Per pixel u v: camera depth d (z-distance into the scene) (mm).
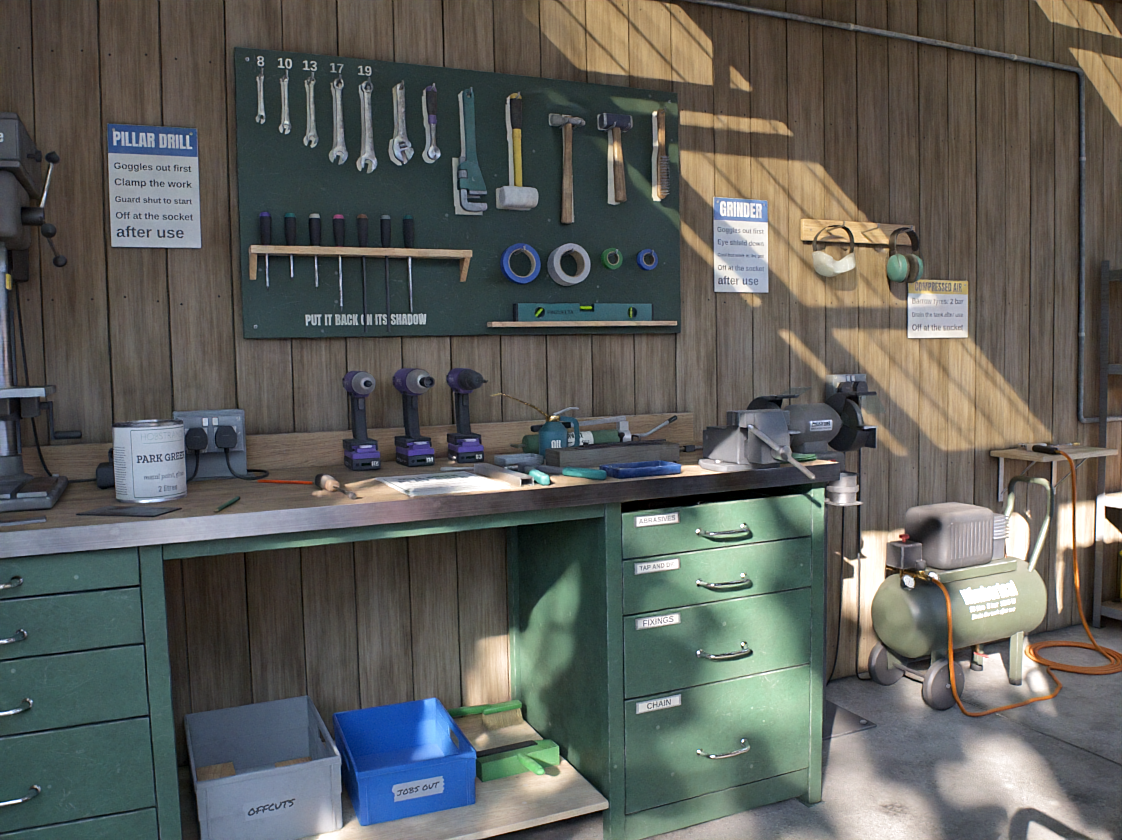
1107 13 3644
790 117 3018
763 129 2977
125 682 1672
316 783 1970
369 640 2541
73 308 2192
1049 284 3576
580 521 2228
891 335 3250
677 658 2162
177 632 2333
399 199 2483
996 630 3047
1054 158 3553
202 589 2353
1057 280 3592
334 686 2508
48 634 1614
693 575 2166
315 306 2409
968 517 2999
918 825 2236
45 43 2130
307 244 2391
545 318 2643
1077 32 3572
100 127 2194
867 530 3255
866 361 3208
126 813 1684
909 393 3301
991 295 3444
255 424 2384
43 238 2156
